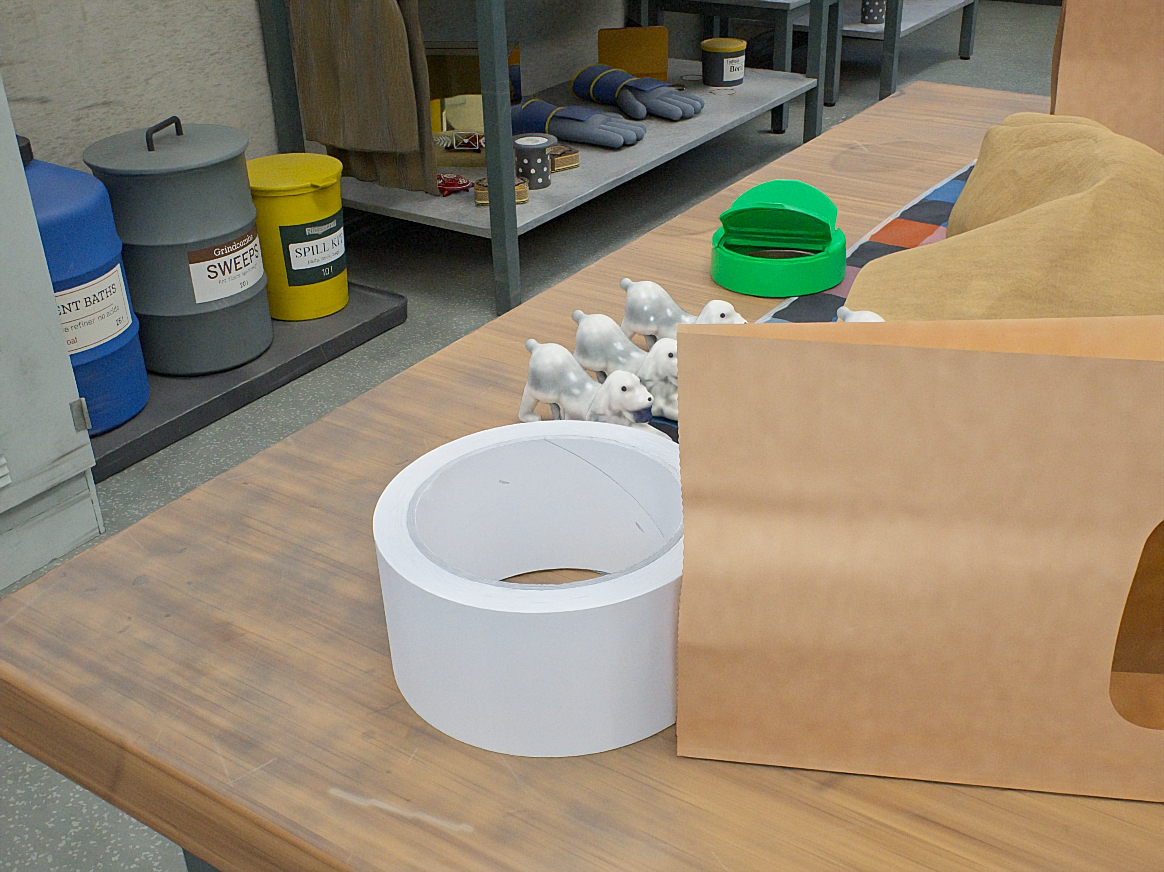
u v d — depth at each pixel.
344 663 0.391
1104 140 0.581
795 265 0.615
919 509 0.304
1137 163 0.570
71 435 1.949
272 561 0.440
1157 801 0.331
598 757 0.353
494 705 0.347
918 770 0.339
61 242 2.107
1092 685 0.315
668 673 0.352
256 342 2.514
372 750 0.358
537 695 0.342
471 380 0.556
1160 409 0.284
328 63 2.619
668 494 0.390
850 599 0.311
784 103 3.866
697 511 0.314
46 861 1.471
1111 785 0.331
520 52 3.558
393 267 3.044
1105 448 0.290
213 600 0.421
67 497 1.995
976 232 0.573
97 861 1.469
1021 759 0.331
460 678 0.347
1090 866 0.315
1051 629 0.309
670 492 0.388
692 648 0.323
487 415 0.528
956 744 0.332
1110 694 0.333
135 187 2.289
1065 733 0.324
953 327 0.305
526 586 0.339
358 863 0.323
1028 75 4.446
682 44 4.245
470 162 3.034
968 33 4.615
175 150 2.339
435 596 0.337
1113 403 0.285
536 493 0.414
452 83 2.950
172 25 2.614
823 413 0.299
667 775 0.346
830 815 0.332
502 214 2.621
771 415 0.302
